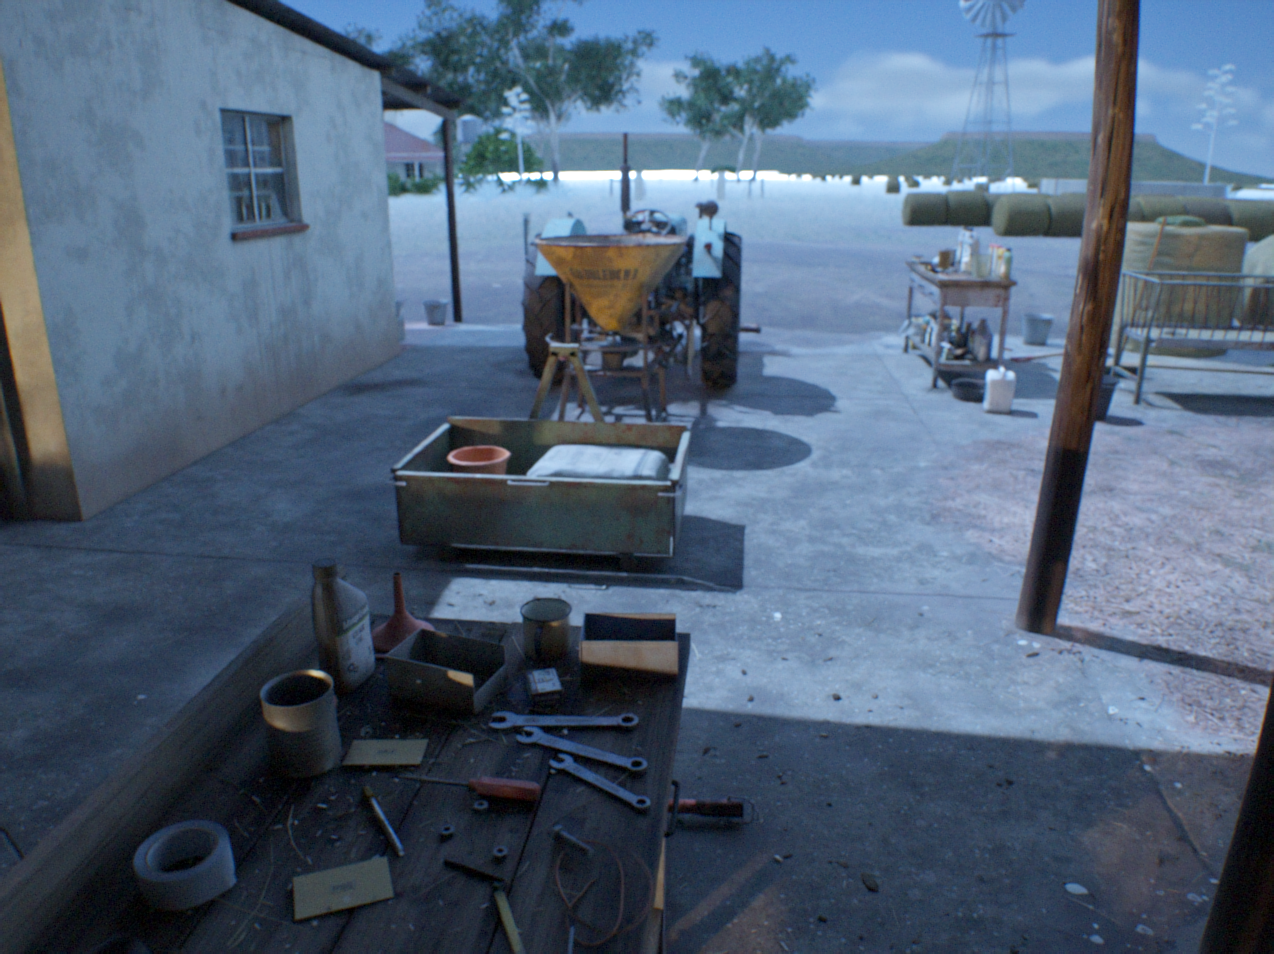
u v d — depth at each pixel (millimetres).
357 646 1506
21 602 3575
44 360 4187
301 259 6570
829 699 2933
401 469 3913
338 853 1144
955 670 3096
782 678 3059
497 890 1064
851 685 3013
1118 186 2815
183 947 992
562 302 7059
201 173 5296
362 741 1371
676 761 2626
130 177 4669
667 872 2199
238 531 4318
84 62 4271
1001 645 3258
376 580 3800
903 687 2997
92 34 4310
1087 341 2976
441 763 1326
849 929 2021
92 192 4392
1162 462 5321
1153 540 4171
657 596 3658
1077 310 2984
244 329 5856
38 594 3647
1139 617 3438
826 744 2699
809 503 4678
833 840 2302
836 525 4386
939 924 2028
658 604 3590
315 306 6822
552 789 1271
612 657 1534
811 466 5265
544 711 1452
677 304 5889
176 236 5092
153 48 4781
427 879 1102
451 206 9921
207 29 5258
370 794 1233
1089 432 3089
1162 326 6471
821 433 5929
